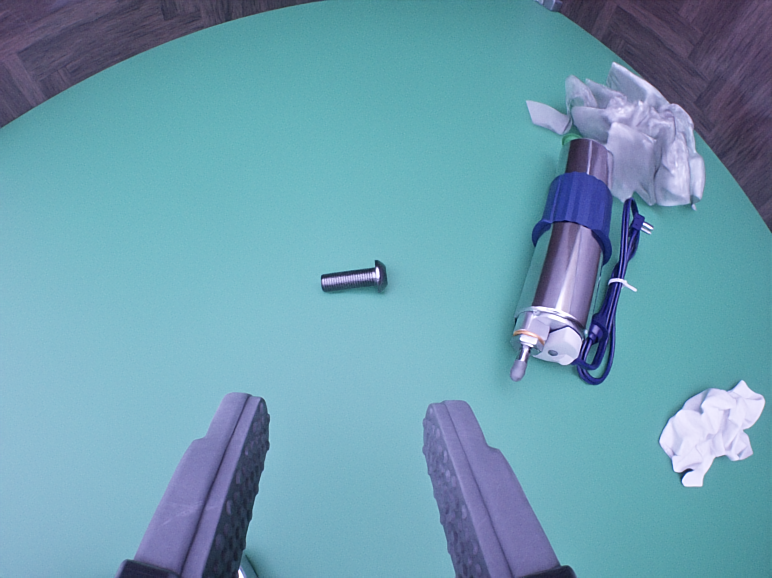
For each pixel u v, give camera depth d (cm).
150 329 21.4
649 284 27.0
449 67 36.8
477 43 40.8
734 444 19.0
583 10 49.4
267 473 18.8
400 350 22.7
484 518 5.5
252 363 21.4
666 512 18.9
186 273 23.4
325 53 36.2
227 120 30.1
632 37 43.8
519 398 22.1
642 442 21.2
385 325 23.3
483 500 5.9
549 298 19.9
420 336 23.2
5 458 15.2
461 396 21.9
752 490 19.4
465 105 33.7
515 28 45.6
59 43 27.2
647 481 20.0
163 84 32.8
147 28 34.0
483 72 37.2
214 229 25.1
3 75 24.8
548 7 53.8
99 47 31.7
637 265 27.7
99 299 21.8
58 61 29.1
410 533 18.2
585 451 20.9
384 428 20.7
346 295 23.9
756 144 32.5
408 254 25.6
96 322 21.0
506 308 24.6
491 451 7.3
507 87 36.4
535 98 36.2
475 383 22.3
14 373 18.1
